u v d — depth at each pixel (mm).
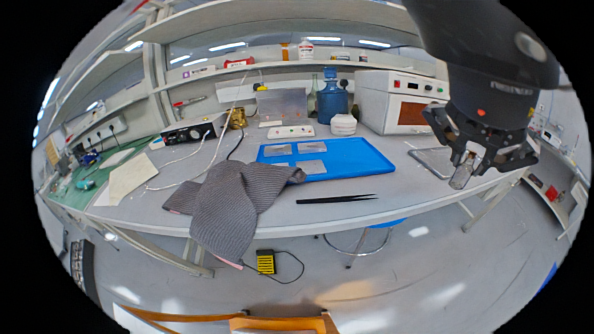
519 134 57
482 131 91
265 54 559
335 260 783
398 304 458
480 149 393
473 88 55
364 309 470
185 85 575
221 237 185
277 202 245
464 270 524
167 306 319
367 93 481
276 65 494
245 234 190
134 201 224
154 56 418
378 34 656
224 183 256
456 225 868
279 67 597
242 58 553
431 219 968
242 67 474
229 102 692
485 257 537
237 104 708
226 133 539
